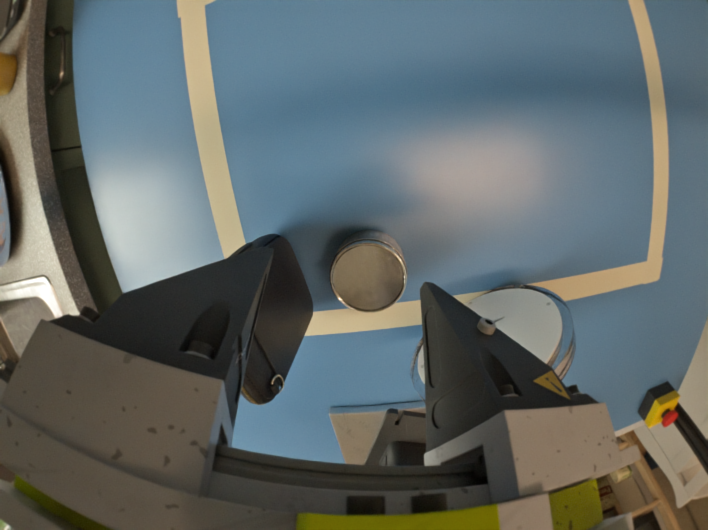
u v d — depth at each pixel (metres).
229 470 0.050
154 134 0.340
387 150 0.327
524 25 0.258
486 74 0.286
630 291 0.350
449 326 0.093
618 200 0.311
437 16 0.269
